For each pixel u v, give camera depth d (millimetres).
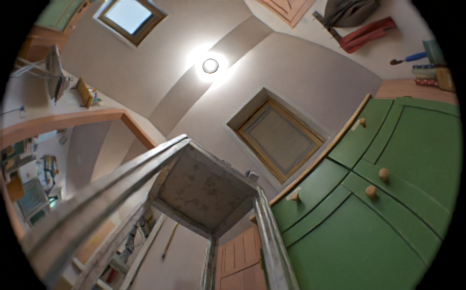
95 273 140
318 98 1262
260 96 1724
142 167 225
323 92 1247
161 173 509
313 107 1270
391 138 266
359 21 547
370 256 139
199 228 580
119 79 1586
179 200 580
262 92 1692
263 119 1765
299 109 1333
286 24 1527
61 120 685
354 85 1066
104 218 120
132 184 178
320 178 468
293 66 1516
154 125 2298
